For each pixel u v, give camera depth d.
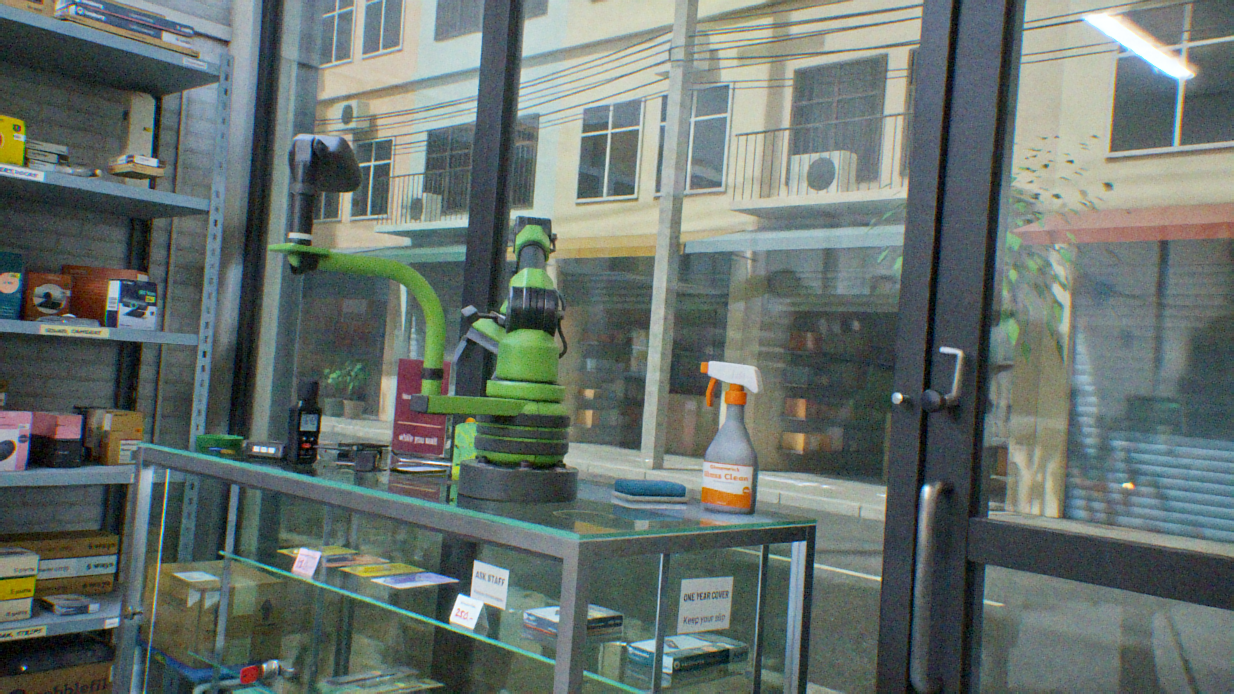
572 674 1.322
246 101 3.299
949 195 1.643
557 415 1.634
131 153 3.074
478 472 1.605
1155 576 1.418
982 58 1.625
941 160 1.648
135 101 3.079
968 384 1.601
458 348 2.091
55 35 2.667
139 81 3.052
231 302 3.282
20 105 3.007
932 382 1.639
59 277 2.863
